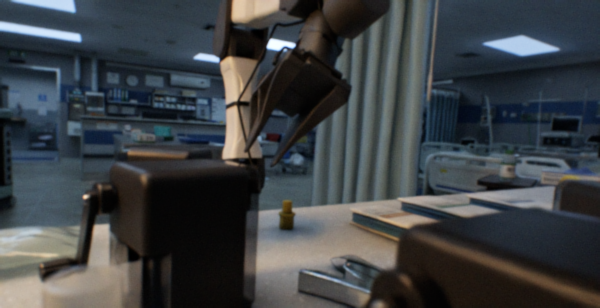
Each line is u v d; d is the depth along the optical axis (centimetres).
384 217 47.8
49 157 870.0
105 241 40.2
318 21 42.2
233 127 64.5
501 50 582.5
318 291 29.3
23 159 799.9
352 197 218.4
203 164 25.5
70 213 369.2
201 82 908.2
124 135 376.7
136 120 593.6
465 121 782.1
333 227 51.0
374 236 47.5
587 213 24.8
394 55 181.1
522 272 8.5
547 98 639.5
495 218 12.8
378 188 190.1
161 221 20.8
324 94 38.6
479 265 9.4
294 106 42.5
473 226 11.5
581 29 455.0
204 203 22.8
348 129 214.3
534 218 13.2
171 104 894.8
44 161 787.3
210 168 23.7
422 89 172.2
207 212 23.0
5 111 352.5
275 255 38.5
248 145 39.0
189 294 22.7
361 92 212.7
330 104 37.5
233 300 25.4
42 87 1036.6
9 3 470.5
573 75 604.4
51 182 538.8
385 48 198.2
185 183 21.7
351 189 216.8
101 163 574.1
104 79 813.0
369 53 197.6
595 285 7.4
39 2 457.6
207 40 618.8
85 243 24.1
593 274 7.8
